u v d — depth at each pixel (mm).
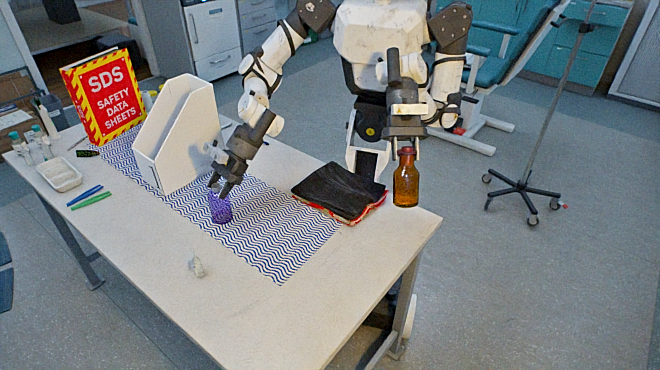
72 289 1938
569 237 2293
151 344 1720
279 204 1266
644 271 2096
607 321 1850
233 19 3728
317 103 3589
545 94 3853
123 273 1040
